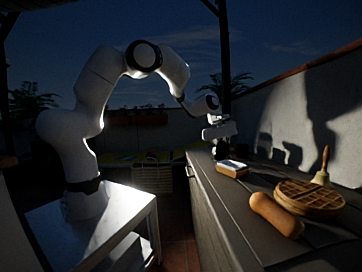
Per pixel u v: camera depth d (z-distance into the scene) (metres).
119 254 0.412
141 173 1.196
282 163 0.654
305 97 0.496
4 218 0.136
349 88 0.306
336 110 0.361
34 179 1.371
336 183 0.357
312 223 0.210
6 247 0.135
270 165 0.603
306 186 0.307
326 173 0.328
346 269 0.124
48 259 0.199
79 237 0.284
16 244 0.145
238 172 0.464
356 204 0.226
